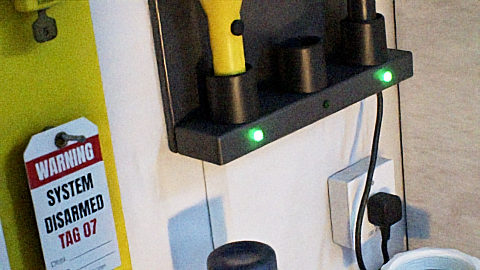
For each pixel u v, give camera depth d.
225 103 0.925
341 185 1.128
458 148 1.166
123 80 0.911
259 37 1.009
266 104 0.975
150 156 0.949
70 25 0.846
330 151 1.140
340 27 1.096
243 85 0.921
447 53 1.134
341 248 1.185
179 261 1.000
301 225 1.126
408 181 1.237
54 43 0.837
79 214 0.862
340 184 1.128
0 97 0.810
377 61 1.057
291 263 1.125
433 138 1.187
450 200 1.199
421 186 1.225
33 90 0.831
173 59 0.933
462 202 1.187
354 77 1.029
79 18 0.851
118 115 0.914
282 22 1.029
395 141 1.225
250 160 1.048
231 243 0.922
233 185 1.037
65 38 0.844
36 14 0.821
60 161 0.839
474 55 1.109
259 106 0.949
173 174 0.974
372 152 1.115
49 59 0.837
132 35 0.909
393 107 1.210
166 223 0.979
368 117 1.179
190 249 1.008
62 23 0.840
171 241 0.988
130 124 0.925
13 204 0.836
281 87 1.007
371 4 1.046
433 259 1.113
